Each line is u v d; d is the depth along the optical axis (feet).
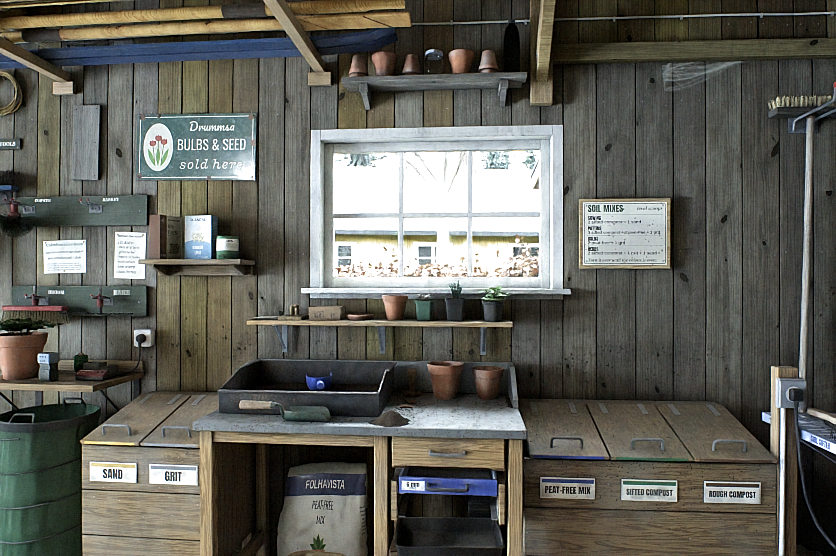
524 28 7.763
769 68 7.478
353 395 6.262
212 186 8.134
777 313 7.460
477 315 7.807
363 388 7.167
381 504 5.972
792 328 7.442
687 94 7.571
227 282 8.110
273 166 8.061
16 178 8.405
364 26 6.915
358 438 6.009
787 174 7.454
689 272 7.562
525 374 7.747
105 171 8.279
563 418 6.820
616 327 7.640
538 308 7.735
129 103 8.249
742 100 7.508
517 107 7.768
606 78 7.662
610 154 7.654
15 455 6.945
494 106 7.790
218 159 8.113
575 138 7.700
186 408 7.261
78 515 7.268
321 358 7.991
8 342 7.325
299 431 5.951
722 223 7.529
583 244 7.580
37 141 8.385
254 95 8.088
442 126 7.857
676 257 7.577
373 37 7.281
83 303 8.237
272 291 8.056
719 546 5.939
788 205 7.452
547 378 7.722
